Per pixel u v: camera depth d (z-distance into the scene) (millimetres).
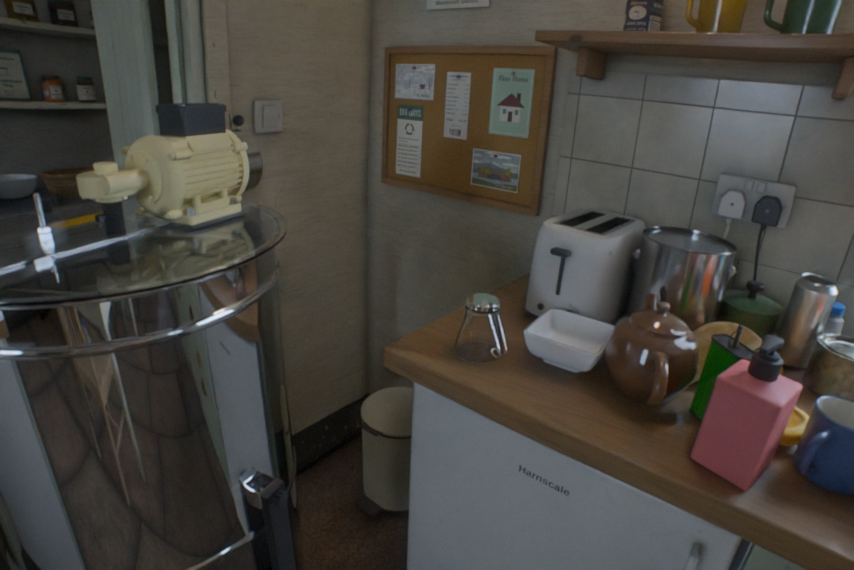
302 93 1331
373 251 1703
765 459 536
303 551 921
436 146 1400
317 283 1571
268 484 693
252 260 598
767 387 516
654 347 654
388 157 1526
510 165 1267
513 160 1258
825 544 469
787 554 490
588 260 846
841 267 869
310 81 1340
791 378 784
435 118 1377
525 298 1055
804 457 522
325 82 1381
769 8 737
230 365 603
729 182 929
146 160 619
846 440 513
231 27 1113
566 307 890
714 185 979
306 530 1485
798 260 913
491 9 1196
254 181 783
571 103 1128
